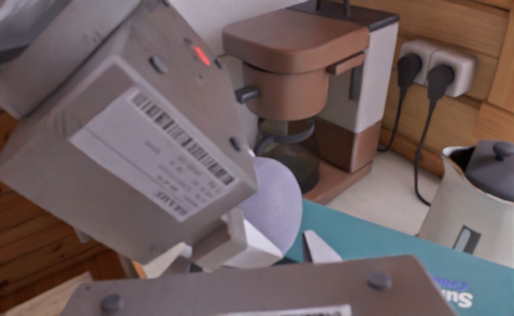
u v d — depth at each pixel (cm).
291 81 52.6
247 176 12.5
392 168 77.6
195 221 13.1
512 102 56.1
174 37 15.0
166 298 10.3
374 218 66.2
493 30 56.1
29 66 10.6
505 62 54.8
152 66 10.8
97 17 10.9
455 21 61.2
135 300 10.3
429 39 66.8
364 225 25.1
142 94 9.9
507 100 56.7
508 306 19.3
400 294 9.6
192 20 65.8
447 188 45.3
